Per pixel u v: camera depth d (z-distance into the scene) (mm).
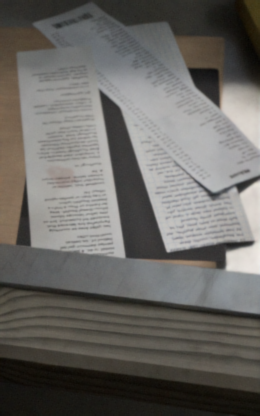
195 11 727
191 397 328
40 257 349
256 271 559
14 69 682
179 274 341
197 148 619
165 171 607
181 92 657
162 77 668
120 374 323
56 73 676
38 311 336
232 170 606
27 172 610
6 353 328
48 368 330
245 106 654
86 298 339
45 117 645
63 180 605
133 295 336
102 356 323
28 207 591
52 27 713
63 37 704
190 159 613
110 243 570
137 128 634
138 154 618
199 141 623
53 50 694
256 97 659
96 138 630
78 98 657
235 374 316
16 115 649
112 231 576
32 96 661
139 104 650
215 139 624
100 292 337
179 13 726
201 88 661
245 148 624
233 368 318
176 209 586
